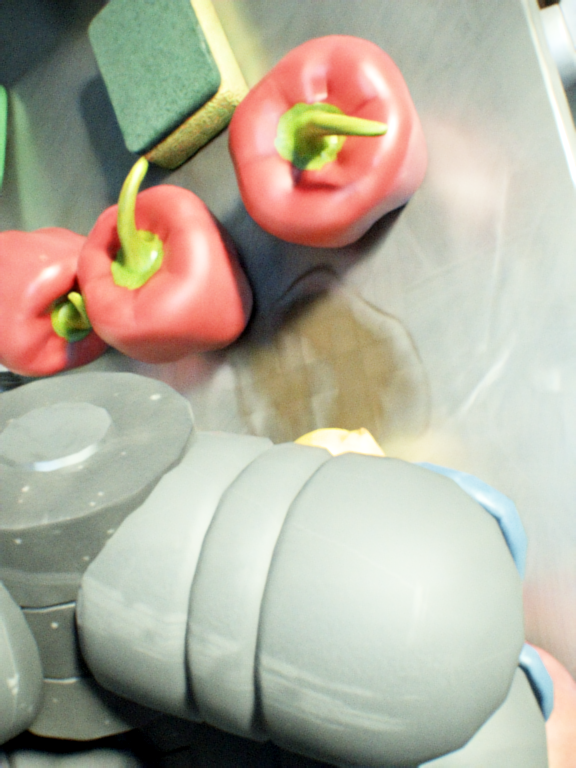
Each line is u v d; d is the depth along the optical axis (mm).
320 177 296
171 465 51
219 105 387
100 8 474
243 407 381
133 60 405
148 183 435
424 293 332
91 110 469
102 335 346
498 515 52
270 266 380
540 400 300
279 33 392
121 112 406
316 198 292
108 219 357
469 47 331
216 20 410
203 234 331
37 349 388
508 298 311
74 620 51
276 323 375
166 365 413
